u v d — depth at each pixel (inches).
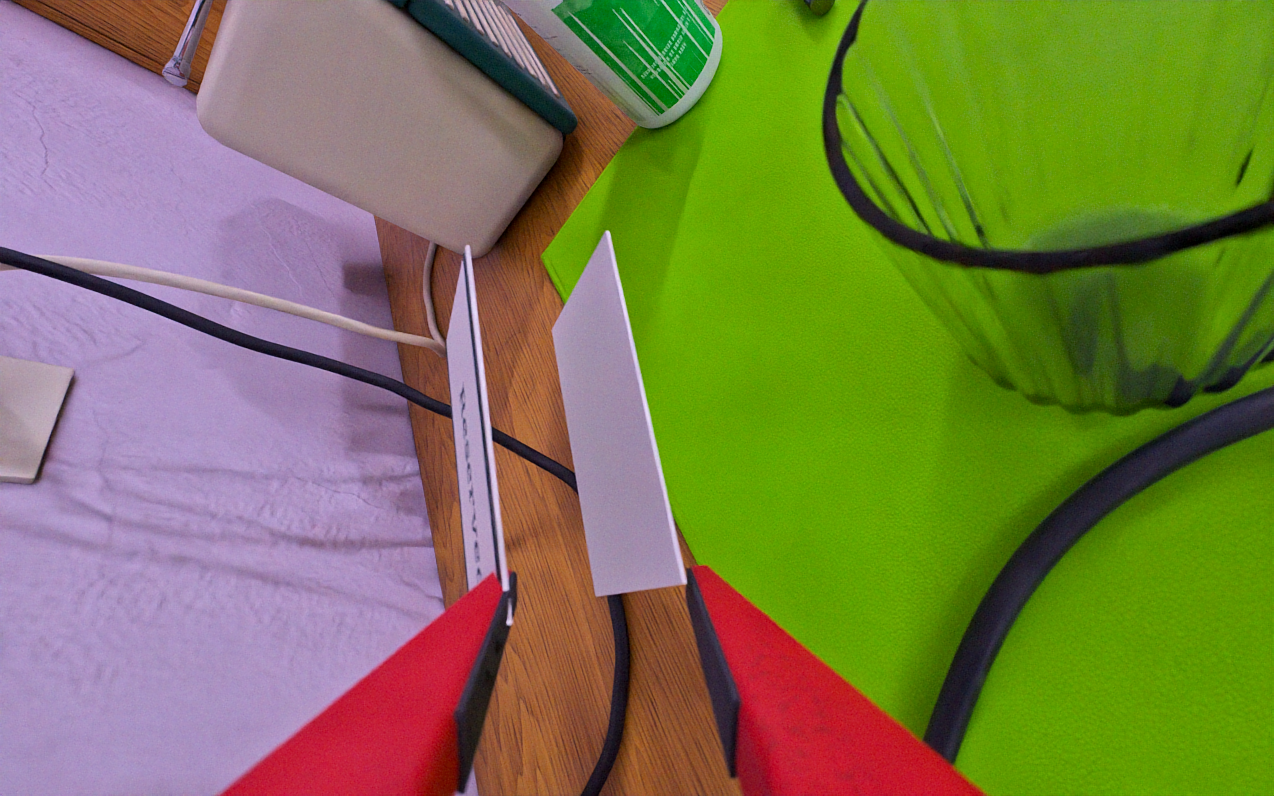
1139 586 4.54
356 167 10.89
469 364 5.08
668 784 7.23
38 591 7.86
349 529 11.90
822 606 6.26
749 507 7.21
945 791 2.27
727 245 8.59
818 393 6.93
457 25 9.84
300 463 12.23
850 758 2.44
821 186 7.65
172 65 9.41
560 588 9.55
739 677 3.05
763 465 7.21
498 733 9.74
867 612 5.92
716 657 3.31
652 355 9.14
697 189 9.37
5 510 8.25
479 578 5.03
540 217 13.15
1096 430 4.98
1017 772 4.78
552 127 12.07
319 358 9.03
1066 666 4.73
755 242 8.22
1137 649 4.46
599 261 5.53
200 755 7.79
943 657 5.35
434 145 11.13
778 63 8.79
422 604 11.81
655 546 4.63
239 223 16.69
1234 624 4.15
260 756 8.23
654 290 9.49
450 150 11.32
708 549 7.48
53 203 12.68
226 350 13.04
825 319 7.11
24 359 9.90
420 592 11.98
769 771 2.42
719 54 9.55
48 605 7.83
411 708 2.71
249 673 8.86
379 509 12.79
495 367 12.89
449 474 13.15
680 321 8.89
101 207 13.54
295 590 10.25
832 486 6.52
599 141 12.18
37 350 10.16
